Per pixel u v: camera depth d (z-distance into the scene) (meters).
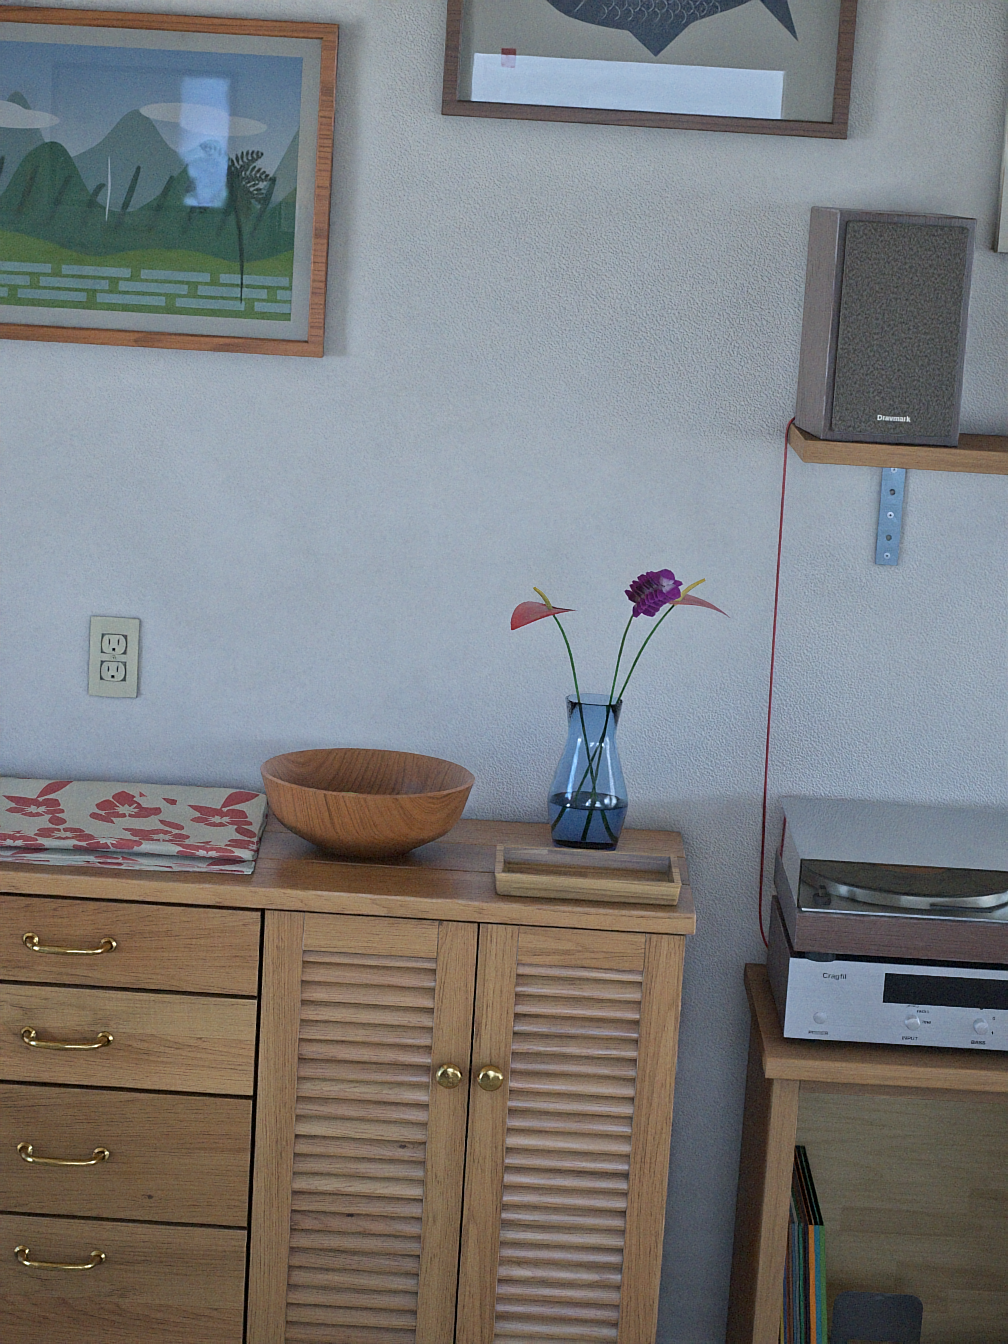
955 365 3.767
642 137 3.944
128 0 3.924
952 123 3.932
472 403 4.014
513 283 3.983
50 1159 3.706
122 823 3.917
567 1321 3.790
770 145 3.942
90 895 3.675
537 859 3.838
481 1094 3.724
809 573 4.048
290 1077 3.724
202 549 4.059
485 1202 3.750
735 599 4.057
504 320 3.993
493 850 3.932
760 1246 3.798
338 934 3.689
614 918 3.666
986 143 3.936
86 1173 3.754
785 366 3.997
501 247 3.975
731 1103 4.191
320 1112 3.735
